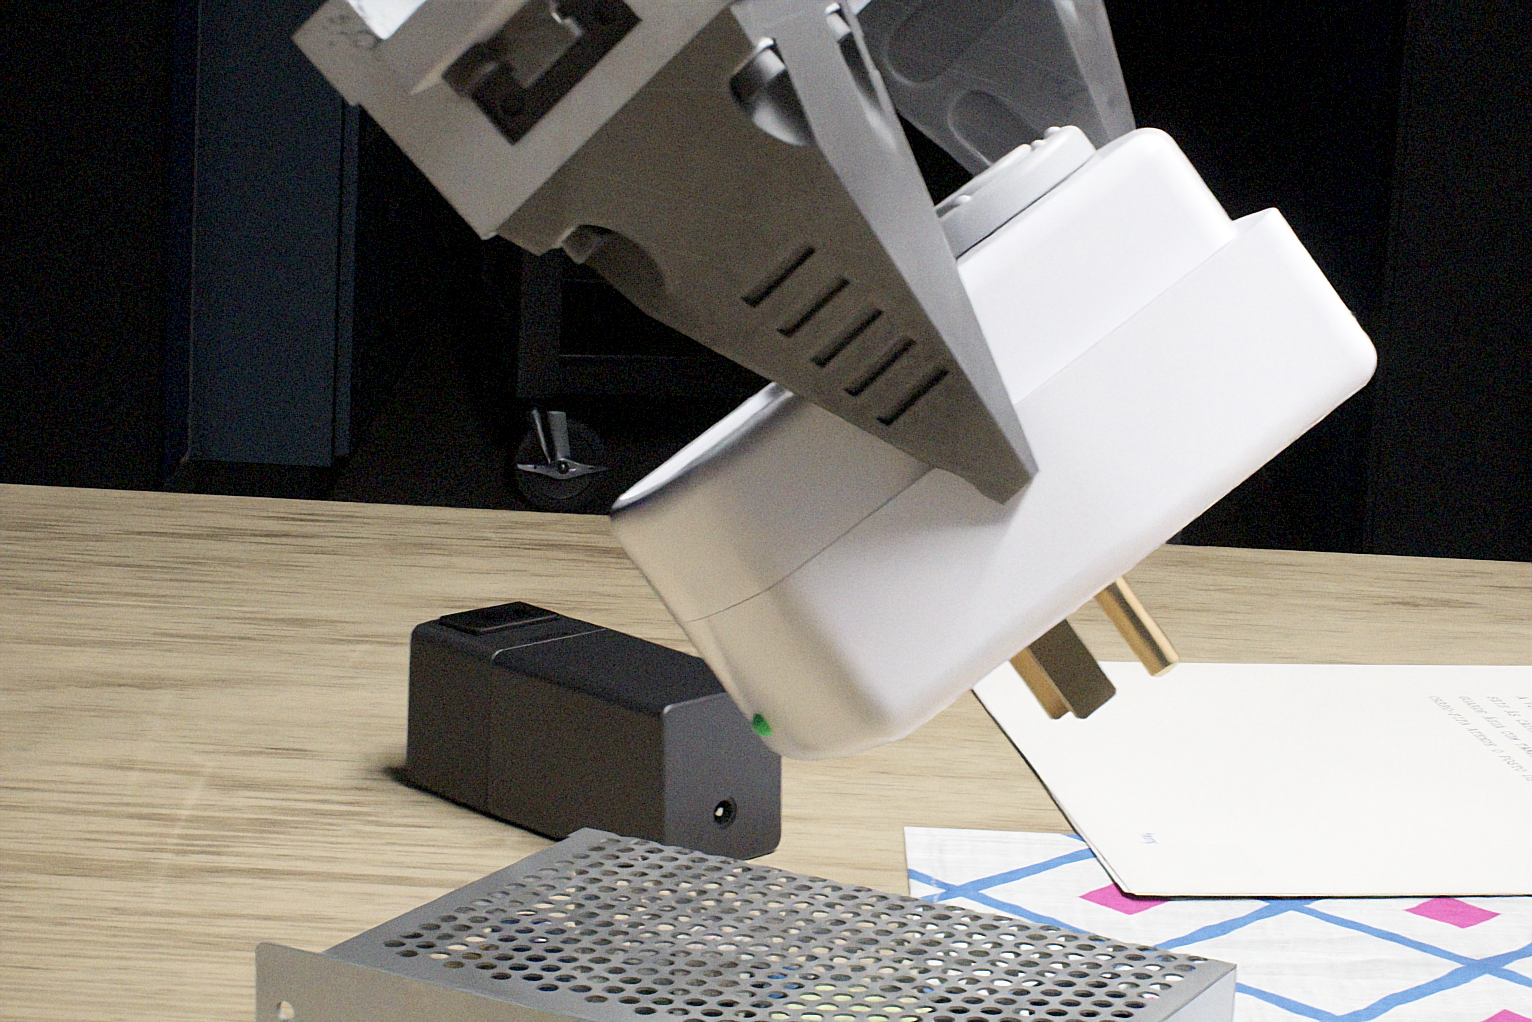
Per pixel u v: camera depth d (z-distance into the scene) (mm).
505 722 861
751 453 420
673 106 381
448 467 4582
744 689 452
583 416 4955
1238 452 429
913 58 514
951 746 956
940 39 512
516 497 4437
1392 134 3574
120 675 972
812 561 420
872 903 706
